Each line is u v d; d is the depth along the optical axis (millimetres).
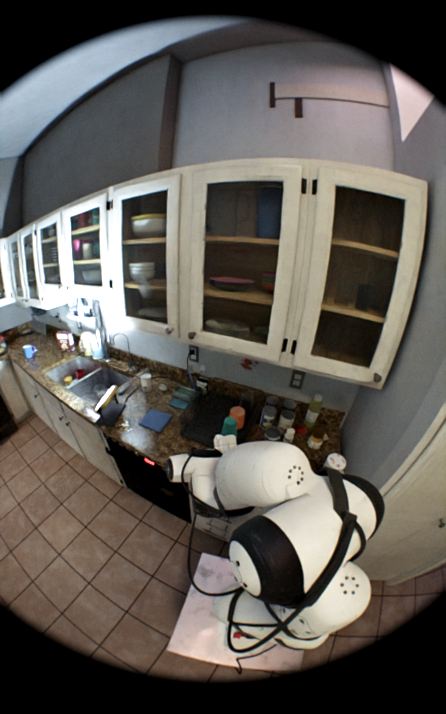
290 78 574
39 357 1656
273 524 169
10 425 1701
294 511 184
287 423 1043
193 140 959
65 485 1423
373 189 445
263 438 1054
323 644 422
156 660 378
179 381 1497
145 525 1263
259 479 241
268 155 862
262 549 144
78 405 1169
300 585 117
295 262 662
